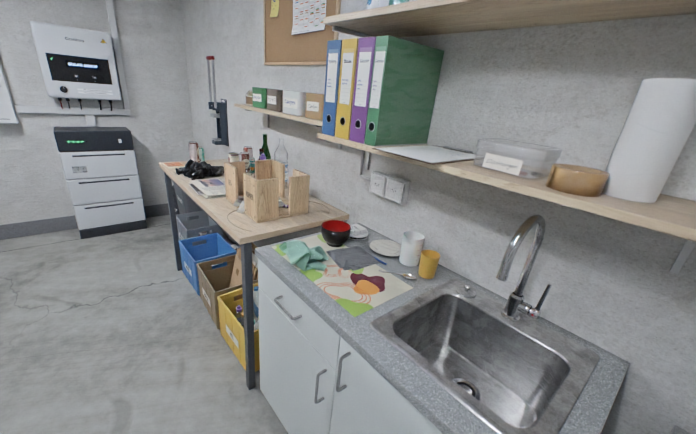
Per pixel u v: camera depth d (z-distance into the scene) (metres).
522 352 0.916
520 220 0.988
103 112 2.893
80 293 2.215
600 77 0.780
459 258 1.182
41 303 2.088
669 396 0.790
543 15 0.757
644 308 0.796
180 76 3.218
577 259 0.889
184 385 1.624
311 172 1.836
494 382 0.984
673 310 0.756
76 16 2.601
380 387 0.790
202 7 2.631
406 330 0.966
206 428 1.434
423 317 1.015
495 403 0.914
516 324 0.942
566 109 0.845
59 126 2.745
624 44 0.737
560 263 0.924
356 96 1.038
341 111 1.108
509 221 1.015
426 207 1.255
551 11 0.721
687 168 0.696
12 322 1.913
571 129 0.844
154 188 3.428
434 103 1.143
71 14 2.579
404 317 0.934
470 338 1.039
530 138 0.924
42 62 2.441
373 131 1.008
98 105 2.887
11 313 1.981
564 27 0.816
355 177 1.548
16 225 2.815
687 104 0.563
